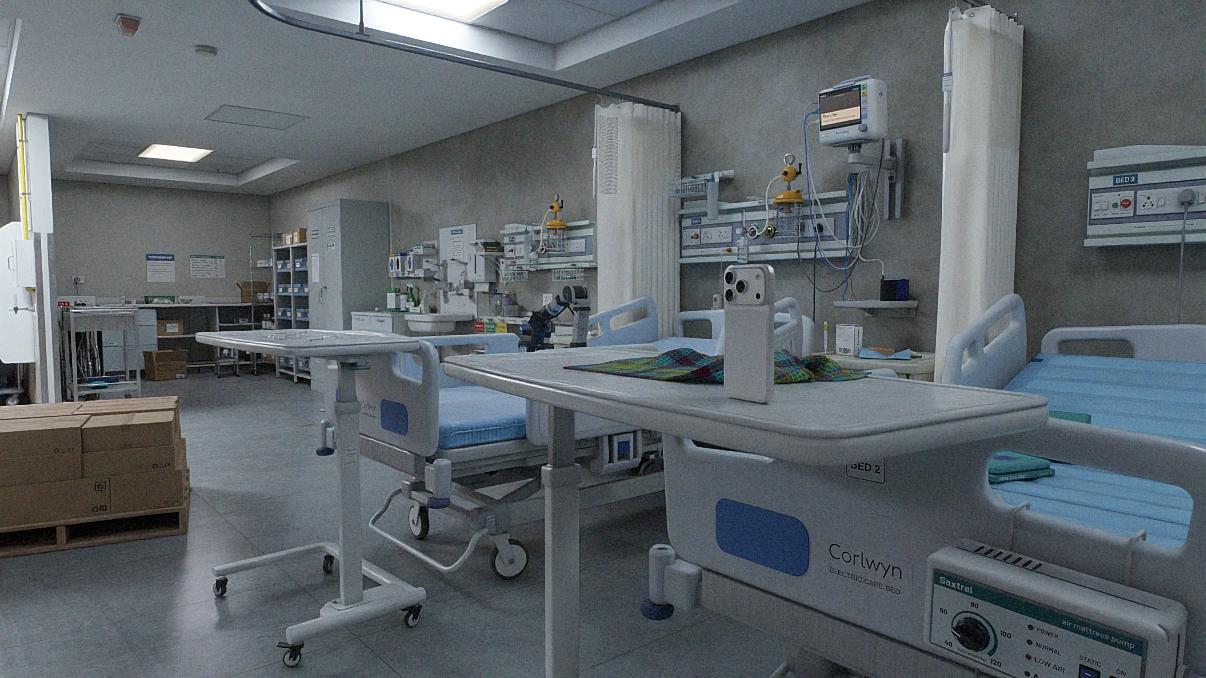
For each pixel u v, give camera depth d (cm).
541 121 549.4
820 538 125.6
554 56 457.5
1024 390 246.1
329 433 302.4
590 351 151.4
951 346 240.8
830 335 371.9
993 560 97.3
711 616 242.5
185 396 753.2
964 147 282.7
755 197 403.5
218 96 517.4
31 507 301.4
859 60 353.5
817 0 347.1
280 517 349.0
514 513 276.4
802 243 374.4
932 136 328.4
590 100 505.6
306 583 270.0
